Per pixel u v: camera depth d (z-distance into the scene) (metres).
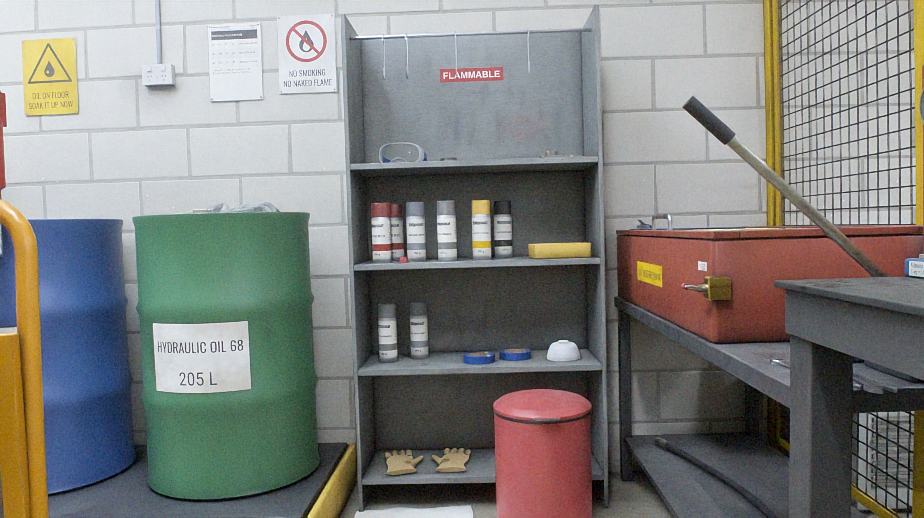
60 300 2.124
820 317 0.906
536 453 1.937
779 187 1.296
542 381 2.598
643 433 2.627
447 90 2.554
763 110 2.554
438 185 2.572
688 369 2.611
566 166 2.389
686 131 2.566
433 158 2.568
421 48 2.549
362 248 2.473
